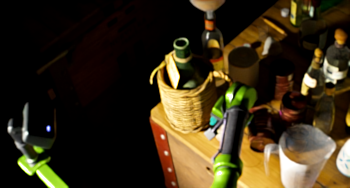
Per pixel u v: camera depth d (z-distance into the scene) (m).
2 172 2.487
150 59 2.332
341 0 1.777
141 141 2.524
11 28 1.904
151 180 2.365
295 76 1.561
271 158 1.373
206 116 1.410
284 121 1.391
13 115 2.739
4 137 2.640
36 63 1.949
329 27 1.690
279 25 1.723
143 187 2.344
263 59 1.625
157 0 2.150
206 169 1.471
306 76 1.396
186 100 1.328
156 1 2.148
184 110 1.383
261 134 1.339
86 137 2.255
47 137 1.013
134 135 2.554
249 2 3.142
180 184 1.745
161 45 2.342
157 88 2.496
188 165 1.559
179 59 1.287
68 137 2.409
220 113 1.219
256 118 1.374
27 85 1.689
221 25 3.027
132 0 1.947
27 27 1.880
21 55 2.068
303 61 1.599
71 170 2.452
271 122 1.373
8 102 2.809
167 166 1.711
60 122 2.329
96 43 1.999
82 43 1.939
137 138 2.539
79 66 1.991
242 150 1.403
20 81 1.699
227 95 1.123
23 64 1.756
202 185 1.583
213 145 1.426
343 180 1.298
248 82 1.509
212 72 1.340
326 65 1.451
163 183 2.347
